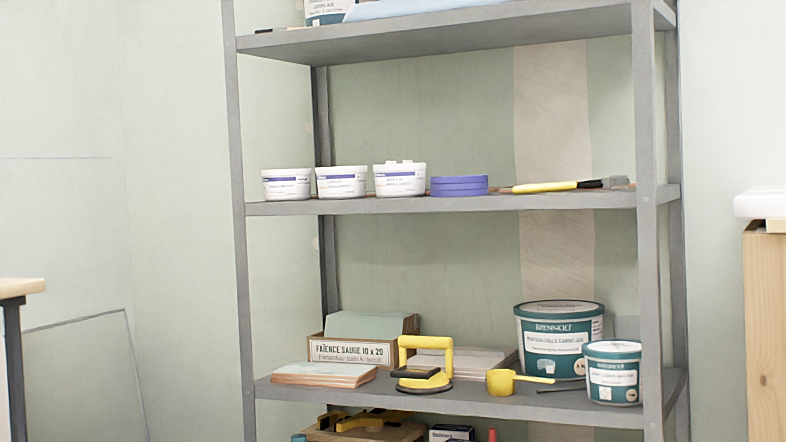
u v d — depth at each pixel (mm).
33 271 2154
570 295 1943
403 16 1651
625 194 1501
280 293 2261
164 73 2369
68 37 2270
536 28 1701
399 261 2113
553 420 1580
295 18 2189
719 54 1784
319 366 1888
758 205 1344
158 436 2459
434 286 2079
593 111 1896
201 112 2327
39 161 2177
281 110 2224
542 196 1561
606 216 1899
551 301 1908
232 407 2347
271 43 1775
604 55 1879
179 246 2386
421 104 2062
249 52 1852
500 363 1850
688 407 1816
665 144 1839
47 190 2198
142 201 2429
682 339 1837
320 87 2156
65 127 2254
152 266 2429
